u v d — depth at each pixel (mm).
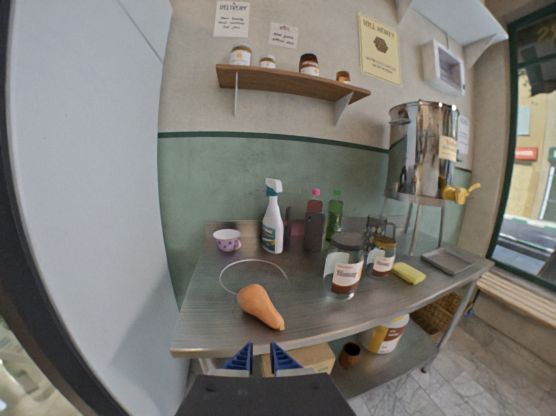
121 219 405
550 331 524
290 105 737
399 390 648
